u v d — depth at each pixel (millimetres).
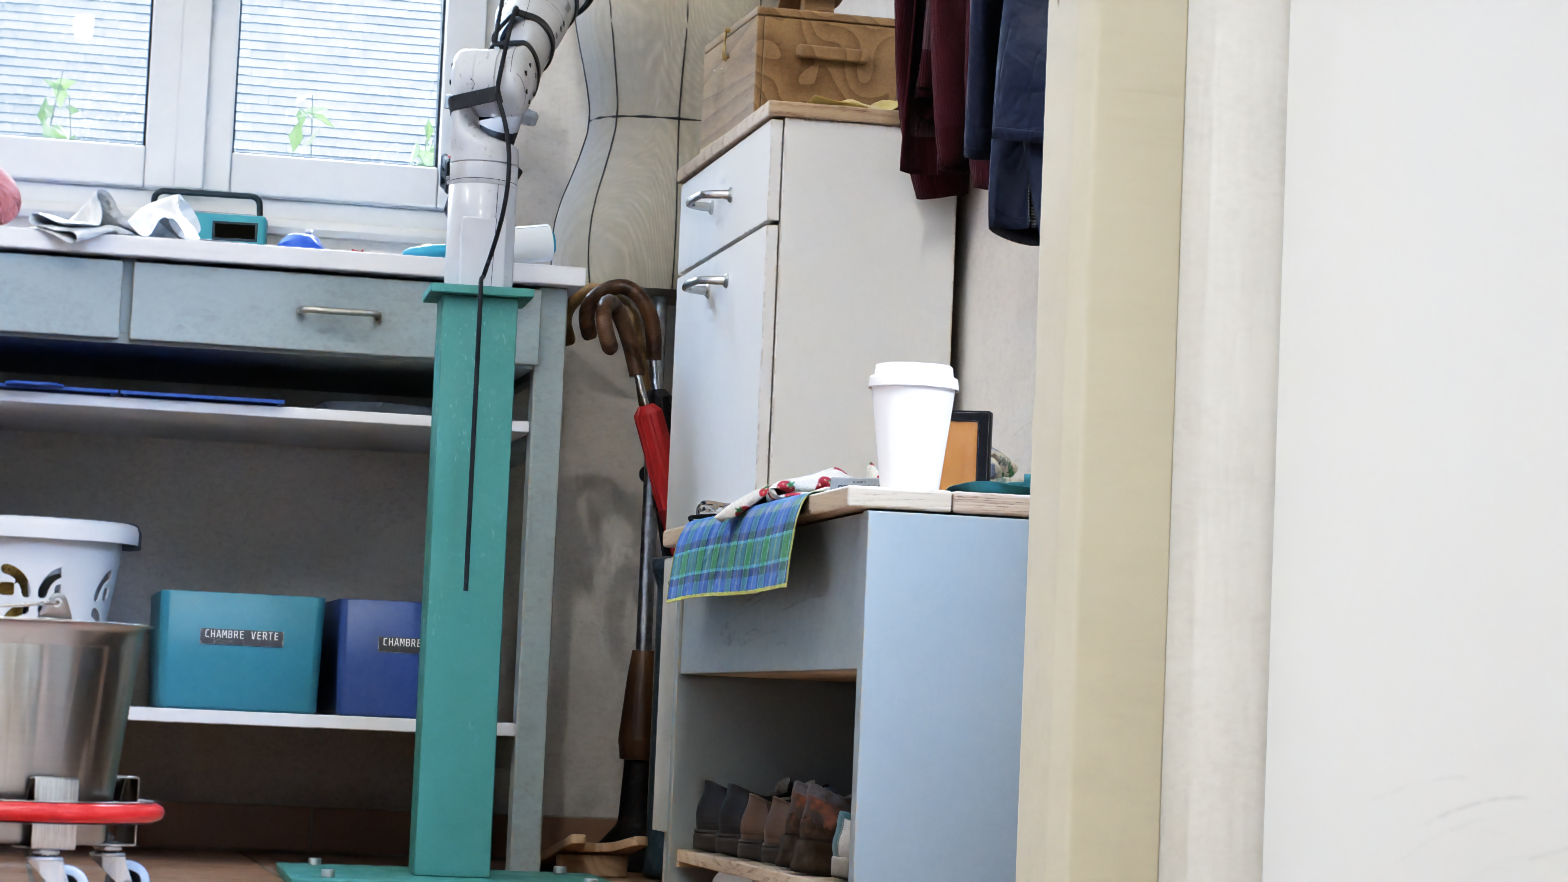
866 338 4590
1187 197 1934
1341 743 1774
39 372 5563
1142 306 1913
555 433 5172
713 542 4084
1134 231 1915
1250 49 1947
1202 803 1912
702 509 4454
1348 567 1779
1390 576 1724
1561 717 1527
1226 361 1932
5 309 5003
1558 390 1549
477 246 4782
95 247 5019
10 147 5596
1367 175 1785
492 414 4766
